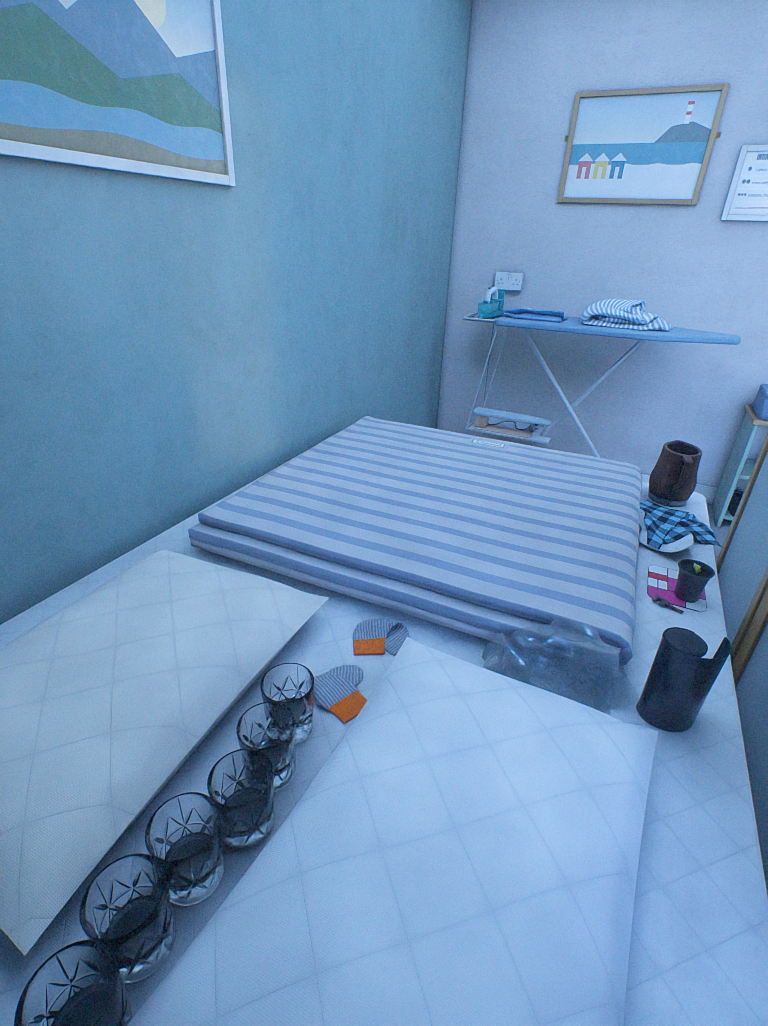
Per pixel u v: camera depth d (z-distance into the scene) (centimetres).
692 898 65.0
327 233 183.3
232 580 102.1
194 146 125.3
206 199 132.9
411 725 72.3
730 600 134.3
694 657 79.7
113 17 101.9
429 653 88.3
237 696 84.9
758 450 268.5
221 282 143.9
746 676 113.4
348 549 117.4
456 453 171.8
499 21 243.6
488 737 71.2
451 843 58.9
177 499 147.8
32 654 82.1
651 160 239.7
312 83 158.6
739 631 118.0
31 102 92.8
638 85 231.7
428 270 270.7
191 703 77.3
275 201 155.9
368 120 190.0
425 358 295.5
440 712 74.3
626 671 99.3
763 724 105.2
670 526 150.7
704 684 81.9
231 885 64.6
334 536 122.1
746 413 260.4
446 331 313.6
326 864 56.2
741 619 121.8
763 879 67.5
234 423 162.2
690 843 71.0
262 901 53.7
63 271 105.1
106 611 91.7
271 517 129.3
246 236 148.5
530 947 50.1
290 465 158.2
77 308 109.4
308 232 173.5
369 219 206.5
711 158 231.0
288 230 164.2
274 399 177.8
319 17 154.7
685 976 58.1
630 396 284.3
